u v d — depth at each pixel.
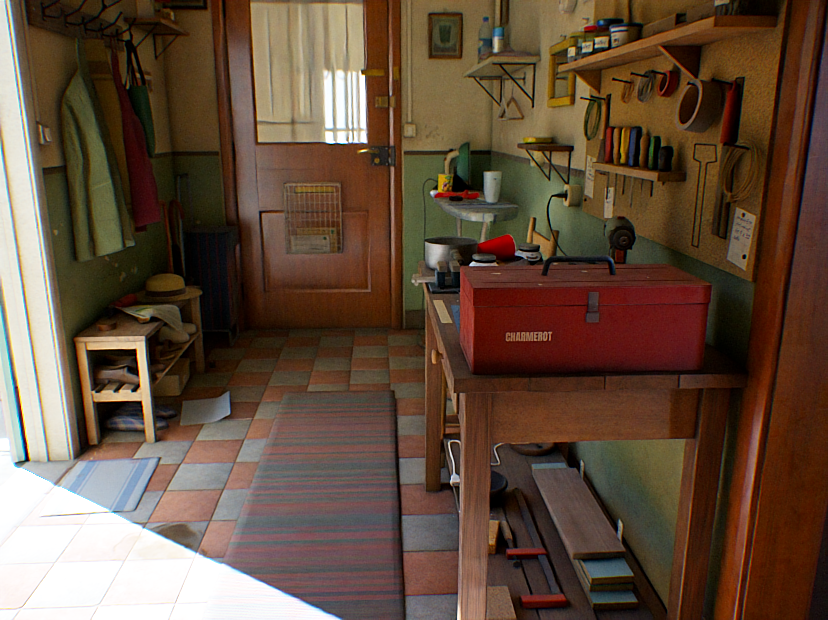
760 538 1.254
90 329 2.730
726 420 1.285
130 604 1.838
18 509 2.284
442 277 1.830
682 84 1.480
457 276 1.829
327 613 1.791
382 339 4.106
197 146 3.985
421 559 2.024
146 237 3.516
